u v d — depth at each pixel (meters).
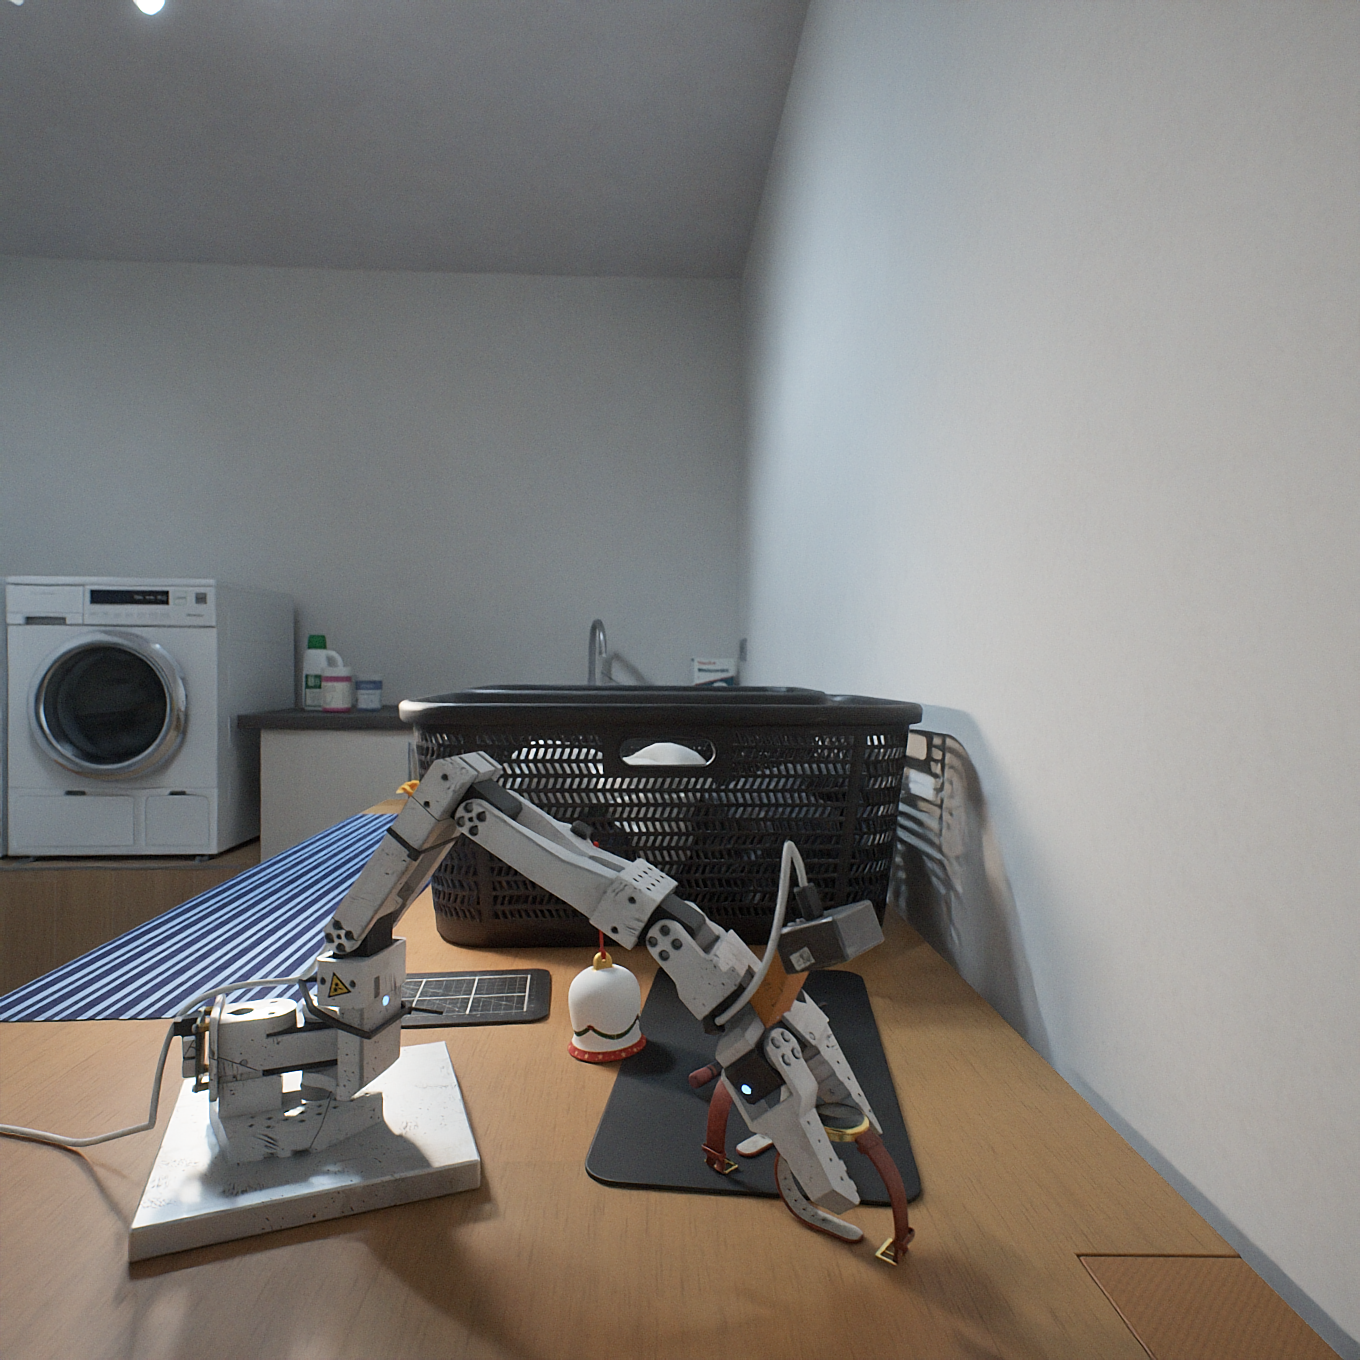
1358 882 0.450
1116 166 0.687
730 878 0.992
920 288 1.171
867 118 1.471
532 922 0.985
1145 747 0.636
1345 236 0.464
